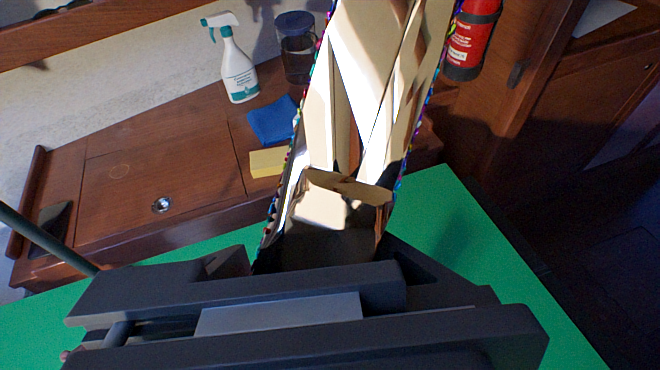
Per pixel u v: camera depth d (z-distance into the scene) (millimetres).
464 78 851
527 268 550
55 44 736
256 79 1044
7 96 877
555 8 630
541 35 674
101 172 915
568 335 485
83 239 782
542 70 718
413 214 631
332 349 67
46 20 702
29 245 783
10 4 785
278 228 128
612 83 1053
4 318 560
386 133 118
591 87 1029
